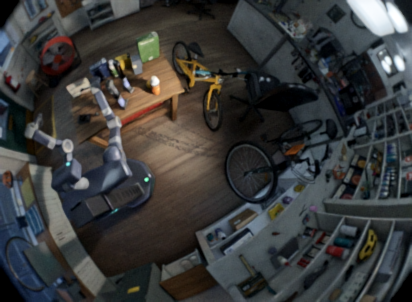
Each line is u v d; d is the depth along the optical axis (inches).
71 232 43.74
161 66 44.86
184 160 69.20
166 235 60.58
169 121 70.93
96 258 48.06
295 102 50.83
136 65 38.31
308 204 43.96
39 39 35.90
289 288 22.06
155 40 36.94
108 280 43.55
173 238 60.99
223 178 71.76
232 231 63.87
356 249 16.84
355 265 16.22
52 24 36.13
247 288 31.87
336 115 57.21
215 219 67.14
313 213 43.97
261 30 71.68
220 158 73.26
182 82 76.39
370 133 67.28
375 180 34.03
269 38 71.01
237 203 70.99
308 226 42.53
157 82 37.07
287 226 40.50
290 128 84.61
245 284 32.38
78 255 38.49
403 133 22.73
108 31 72.15
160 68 44.64
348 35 79.86
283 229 39.99
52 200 41.11
